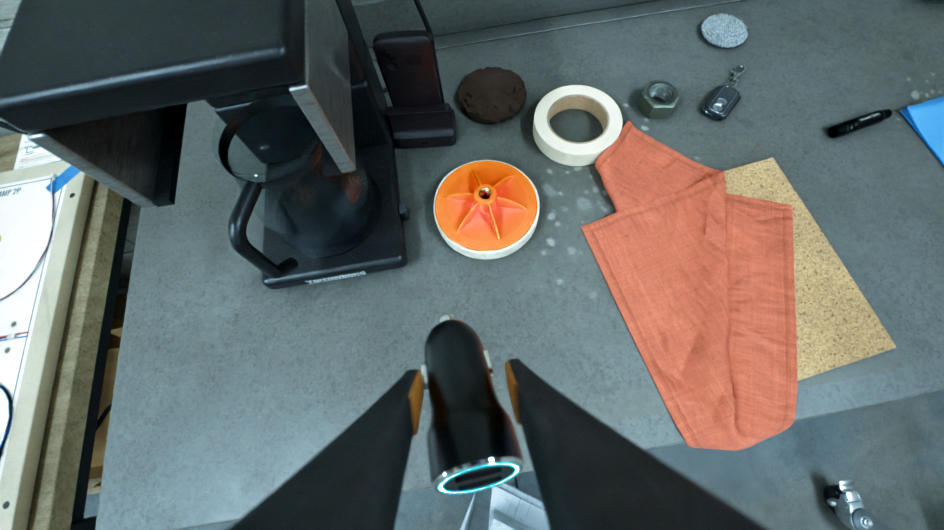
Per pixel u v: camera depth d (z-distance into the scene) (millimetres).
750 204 480
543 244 482
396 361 442
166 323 472
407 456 95
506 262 476
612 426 408
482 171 494
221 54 203
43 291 521
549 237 485
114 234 592
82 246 562
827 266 449
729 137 521
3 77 207
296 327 462
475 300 462
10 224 561
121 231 645
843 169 496
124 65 204
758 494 1148
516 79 558
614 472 59
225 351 456
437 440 106
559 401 88
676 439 400
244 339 460
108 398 911
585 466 61
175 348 461
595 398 418
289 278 453
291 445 417
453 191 487
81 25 217
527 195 479
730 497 1149
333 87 278
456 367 120
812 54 563
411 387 110
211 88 216
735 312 435
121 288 1270
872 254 456
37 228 556
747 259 456
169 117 327
